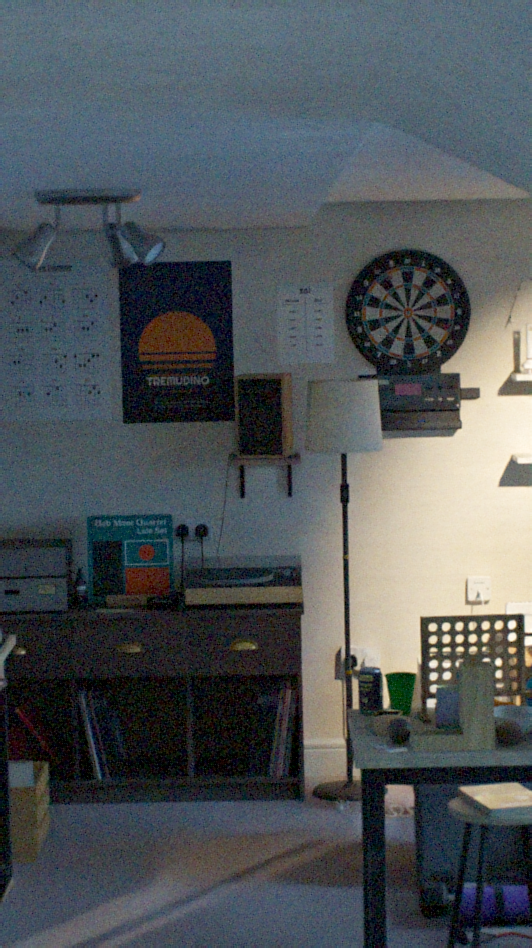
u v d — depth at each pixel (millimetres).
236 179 3766
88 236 8409
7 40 1457
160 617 8093
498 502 8482
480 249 8395
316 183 4026
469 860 6914
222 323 8429
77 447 8482
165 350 8440
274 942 6469
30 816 7400
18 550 8093
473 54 1472
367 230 8394
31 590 8111
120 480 8491
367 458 8472
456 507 8485
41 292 8426
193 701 8373
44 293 8426
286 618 8099
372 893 5442
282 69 1715
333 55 1612
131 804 8189
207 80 1798
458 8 1293
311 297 8417
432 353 8399
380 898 5443
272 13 1339
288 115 2229
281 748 8192
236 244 8405
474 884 6811
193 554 8514
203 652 8114
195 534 8443
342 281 8413
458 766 5382
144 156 2951
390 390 8413
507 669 5810
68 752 8447
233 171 3459
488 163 2151
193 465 8483
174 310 8426
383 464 8474
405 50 1571
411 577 8512
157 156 2959
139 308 8427
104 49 1530
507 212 8382
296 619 8099
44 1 1254
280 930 6585
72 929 6646
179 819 7947
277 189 4281
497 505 8483
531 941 6420
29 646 8120
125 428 8473
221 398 8454
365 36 1485
